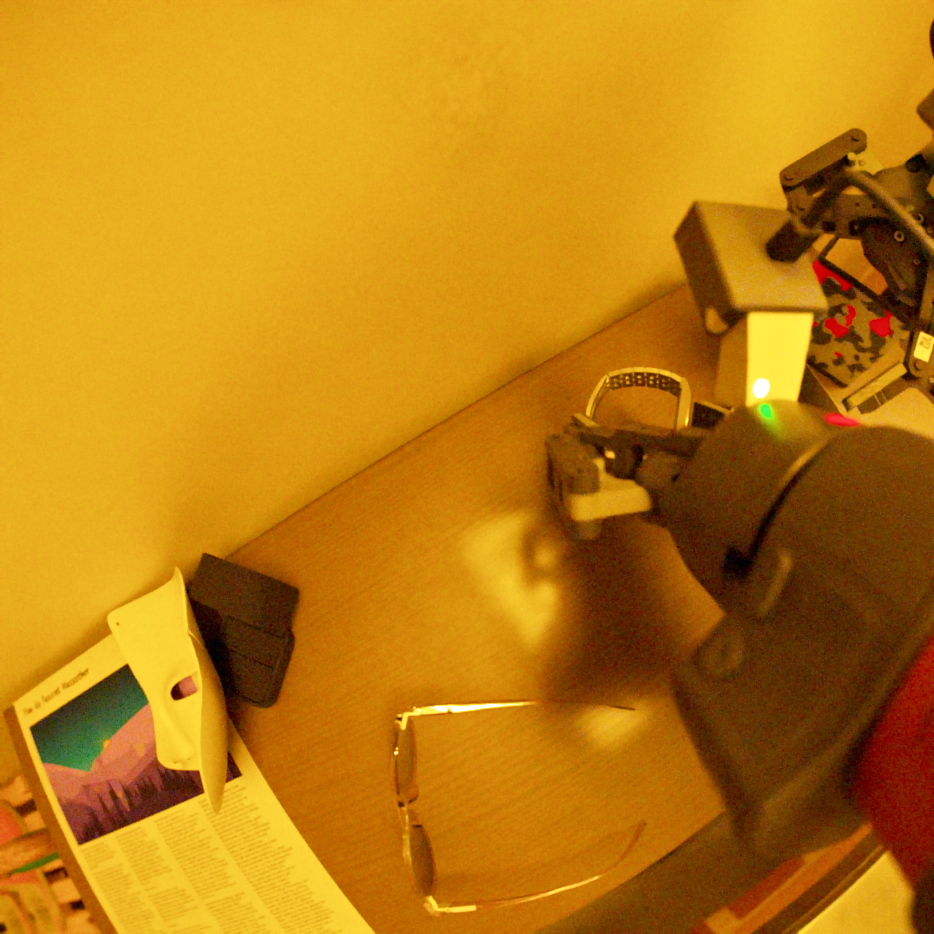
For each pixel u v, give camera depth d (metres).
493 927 0.229
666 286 0.395
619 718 0.276
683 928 0.598
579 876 0.240
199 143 0.104
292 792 0.264
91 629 0.297
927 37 0.202
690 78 0.176
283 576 0.311
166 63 0.078
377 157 0.147
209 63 0.085
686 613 0.295
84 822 0.244
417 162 0.159
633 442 0.197
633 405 0.341
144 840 0.244
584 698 0.281
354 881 0.242
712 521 0.128
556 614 0.299
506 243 0.233
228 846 0.247
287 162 0.129
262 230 0.147
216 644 0.276
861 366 0.309
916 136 0.394
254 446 0.255
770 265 0.127
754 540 0.109
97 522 0.211
